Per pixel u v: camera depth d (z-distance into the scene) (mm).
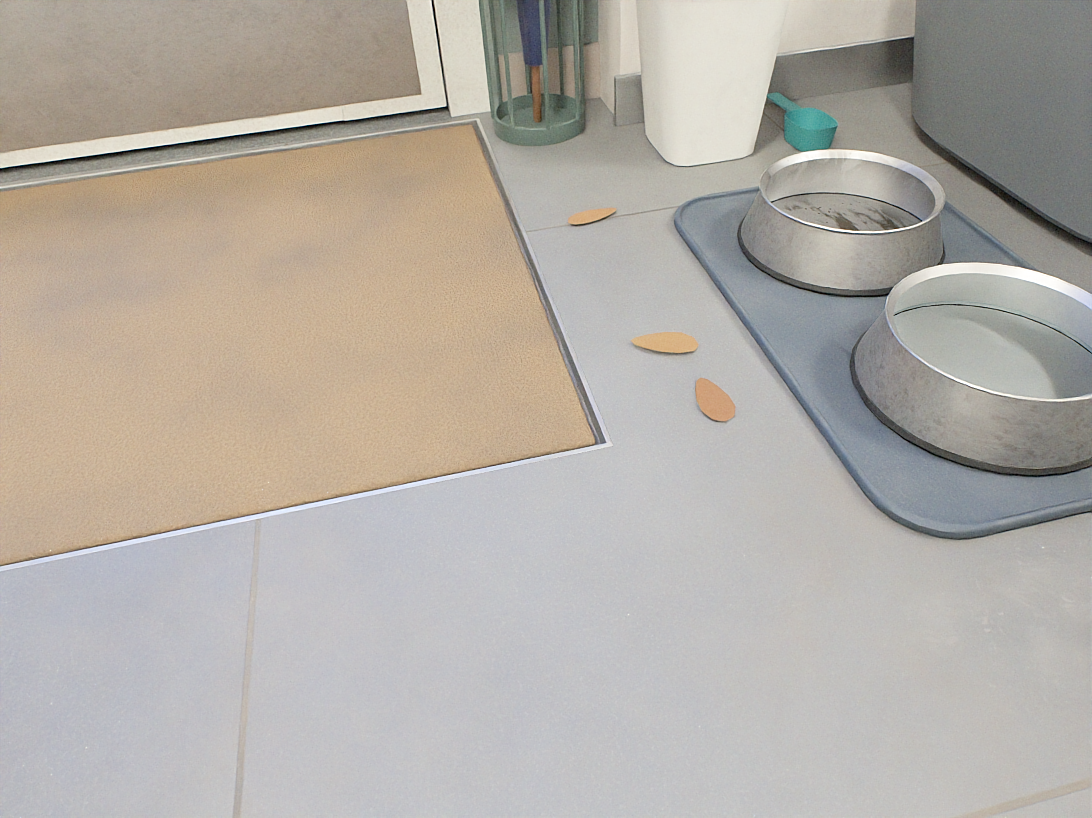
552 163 899
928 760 379
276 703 420
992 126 746
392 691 421
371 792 382
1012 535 475
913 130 912
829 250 651
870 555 470
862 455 526
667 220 786
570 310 678
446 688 421
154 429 593
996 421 494
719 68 793
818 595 451
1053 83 656
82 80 896
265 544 502
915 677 411
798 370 595
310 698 421
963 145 797
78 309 724
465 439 566
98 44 876
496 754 393
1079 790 365
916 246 652
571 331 655
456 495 524
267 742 404
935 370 505
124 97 918
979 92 749
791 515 496
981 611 438
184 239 813
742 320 646
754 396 582
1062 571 454
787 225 668
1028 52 673
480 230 793
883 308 649
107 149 952
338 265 757
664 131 859
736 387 591
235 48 910
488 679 423
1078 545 467
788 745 388
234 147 979
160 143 962
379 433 576
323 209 847
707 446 546
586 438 560
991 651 420
